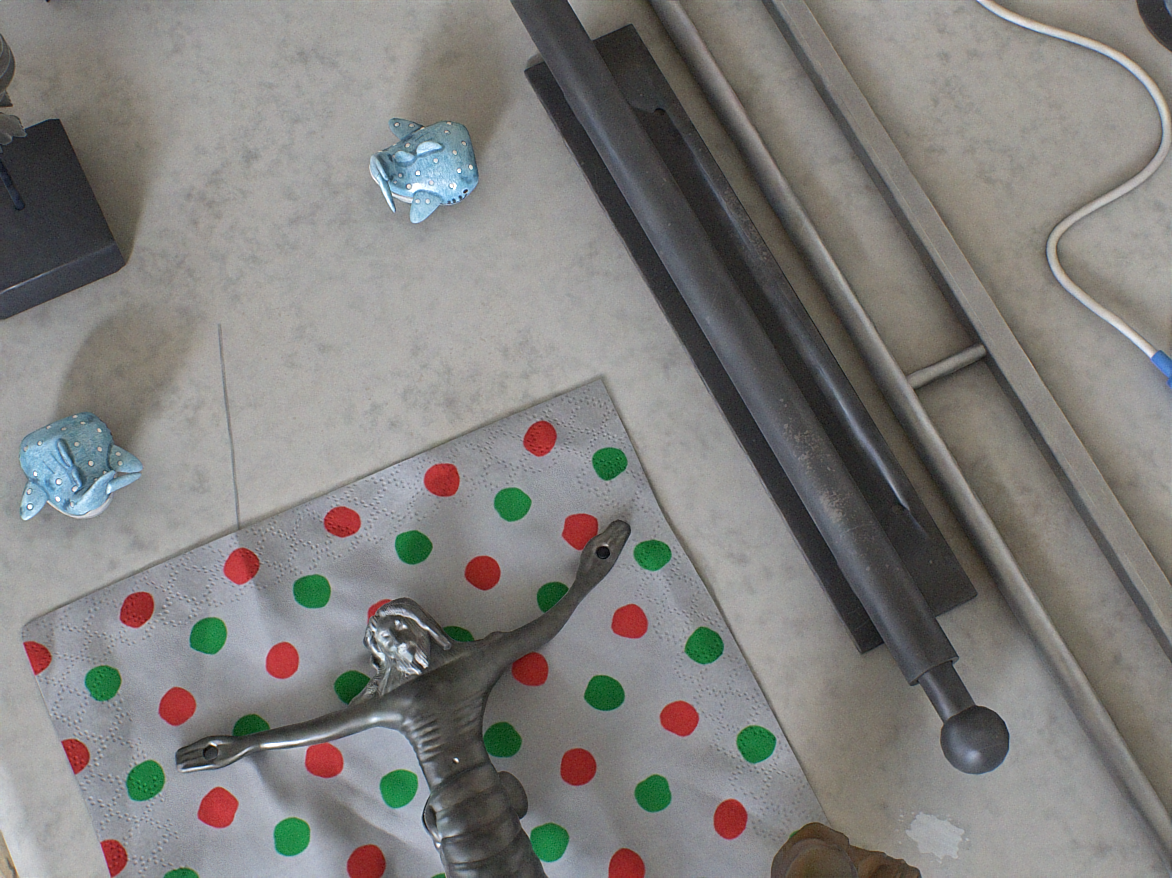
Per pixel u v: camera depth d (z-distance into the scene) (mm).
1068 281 770
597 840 696
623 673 717
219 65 808
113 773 704
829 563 730
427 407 755
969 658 721
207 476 745
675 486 744
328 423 752
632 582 729
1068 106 803
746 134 787
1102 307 766
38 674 716
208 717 711
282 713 711
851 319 759
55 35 813
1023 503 742
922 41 814
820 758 708
